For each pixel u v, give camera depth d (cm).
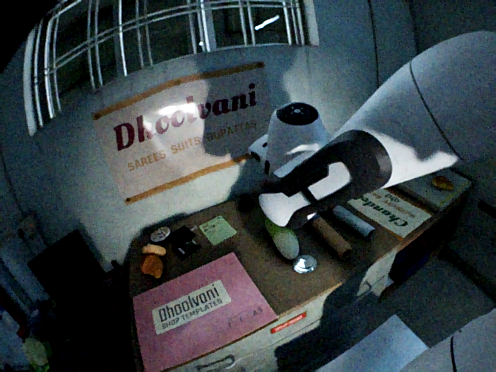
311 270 64.7
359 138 16.5
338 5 65.0
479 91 7.0
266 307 54.8
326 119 104.7
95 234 77.6
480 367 12.2
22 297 54.1
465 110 8.9
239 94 78.1
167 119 70.8
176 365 43.7
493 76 5.3
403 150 15.3
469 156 11.8
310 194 24.3
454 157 13.0
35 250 58.5
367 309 91.7
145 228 90.5
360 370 51.3
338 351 119.1
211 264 69.0
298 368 96.4
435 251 141.7
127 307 77.8
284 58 77.0
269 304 57.4
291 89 87.6
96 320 64.9
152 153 74.5
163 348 46.0
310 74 86.5
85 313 67.2
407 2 68.3
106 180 70.2
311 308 62.0
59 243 55.6
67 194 61.5
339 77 93.1
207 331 50.2
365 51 88.3
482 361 12.2
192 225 90.7
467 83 7.5
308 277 63.2
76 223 69.6
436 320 118.5
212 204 101.9
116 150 66.2
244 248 76.0
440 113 10.8
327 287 59.5
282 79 83.0
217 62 67.0
